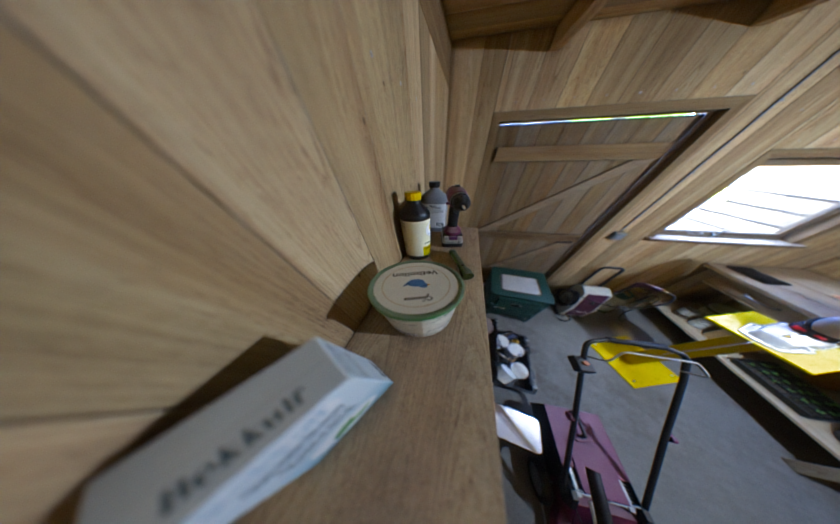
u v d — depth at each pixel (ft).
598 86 2.380
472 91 2.633
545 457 2.967
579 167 3.372
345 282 0.817
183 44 0.277
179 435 0.286
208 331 0.364
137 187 0.258
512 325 5.620
